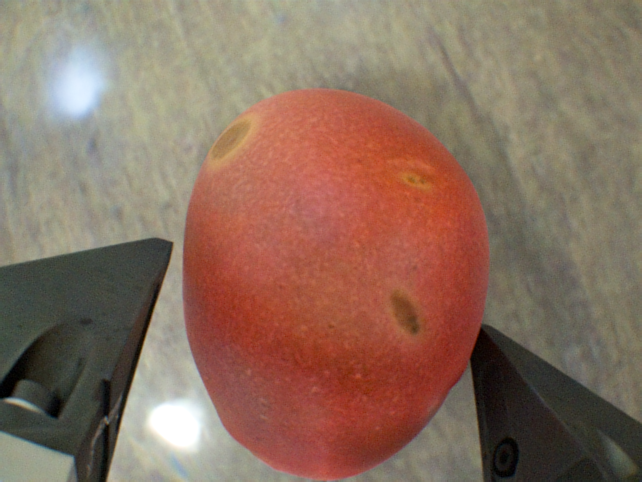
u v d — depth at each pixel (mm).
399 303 83
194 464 146
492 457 92
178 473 147
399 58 139
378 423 86
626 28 131
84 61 150
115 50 149
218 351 88
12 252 153
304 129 89
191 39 146
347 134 88
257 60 143
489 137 136
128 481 149
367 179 84
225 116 144
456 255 87
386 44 139
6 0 154
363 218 82
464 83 137
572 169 133
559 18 133
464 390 137
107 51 149
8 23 154
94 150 149
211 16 145
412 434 94
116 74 148
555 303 134
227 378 89
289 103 96
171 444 147
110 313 66
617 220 132
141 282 78
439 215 86
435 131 138
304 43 142
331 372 82
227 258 86
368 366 82
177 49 146
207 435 145
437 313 85
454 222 87
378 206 83
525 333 135
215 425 145
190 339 97
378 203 83
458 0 137
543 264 135
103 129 149
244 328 85
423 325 84
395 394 84
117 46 148
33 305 59
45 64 152
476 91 137
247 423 90
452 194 89
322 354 81
